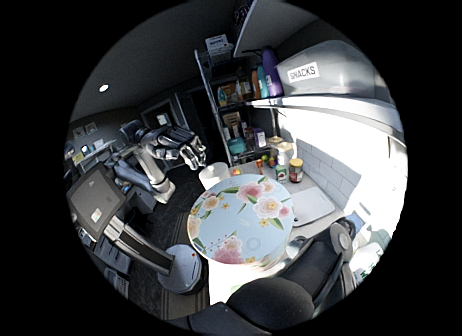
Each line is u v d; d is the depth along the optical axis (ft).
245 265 0.624
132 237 1.954
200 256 3.130
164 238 4.681
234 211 1.017
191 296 2.289
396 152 0.347
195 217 1.056
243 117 5.657
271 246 0.664
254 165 2.886
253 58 2.504
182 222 5.428
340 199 1.249
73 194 0.591
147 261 2.032
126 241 1.737
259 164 2.804
